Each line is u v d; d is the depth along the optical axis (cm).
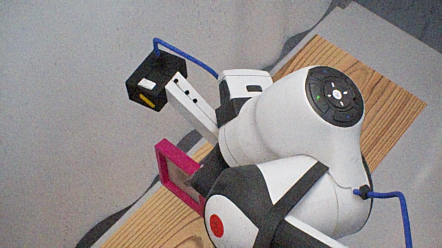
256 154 75.5
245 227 63.5
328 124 66.1
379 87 145.4
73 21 88.5
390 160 135.8
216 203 65.9
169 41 112.6
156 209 130.3
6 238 104.5
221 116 80.0
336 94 67.7
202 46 122.4
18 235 105.7
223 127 79.9
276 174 66.6
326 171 68.7
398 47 151.8
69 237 122.1
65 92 97.3
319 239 59.3
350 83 69.1
